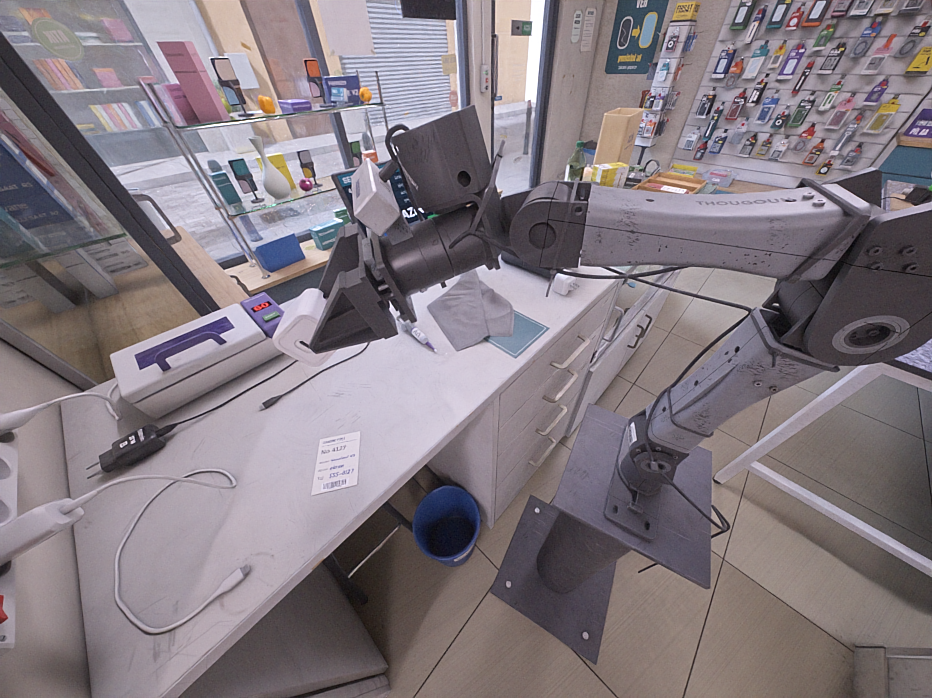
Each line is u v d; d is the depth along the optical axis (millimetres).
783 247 206
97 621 315
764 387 289
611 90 3364
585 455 547
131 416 494
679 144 3206
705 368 340
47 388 520
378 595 1068
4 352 490
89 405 511
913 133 2182
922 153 2096
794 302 253
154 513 388
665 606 1037
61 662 280
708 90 2856
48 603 303
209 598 323
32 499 363
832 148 2555
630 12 2940
